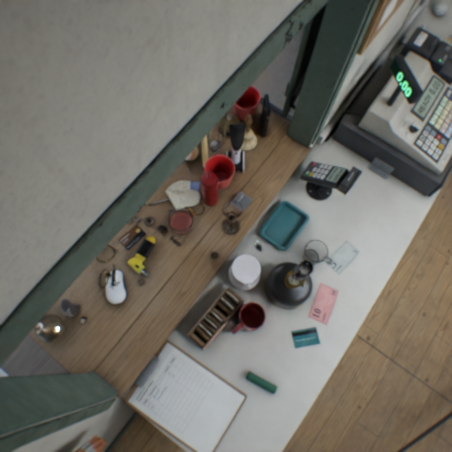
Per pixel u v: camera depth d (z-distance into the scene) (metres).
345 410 1.978
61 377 0.867
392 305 2.176
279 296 1.184
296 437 1.931
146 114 0.337
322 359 1.204
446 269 2.253
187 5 0.291
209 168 1.331
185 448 1.110
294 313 1.253
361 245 1.339
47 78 0.221
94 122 0.283
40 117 0.235
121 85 0.284
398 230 1.361
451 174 2.482
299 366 1.196
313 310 1.257
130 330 1.188
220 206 1.340
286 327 1.237
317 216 1.376
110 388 1.094
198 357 1.202
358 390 2.014
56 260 0.357
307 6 0.492
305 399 1.162
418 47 1.507
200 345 1.169
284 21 0.468
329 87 1.118
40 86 0.220
